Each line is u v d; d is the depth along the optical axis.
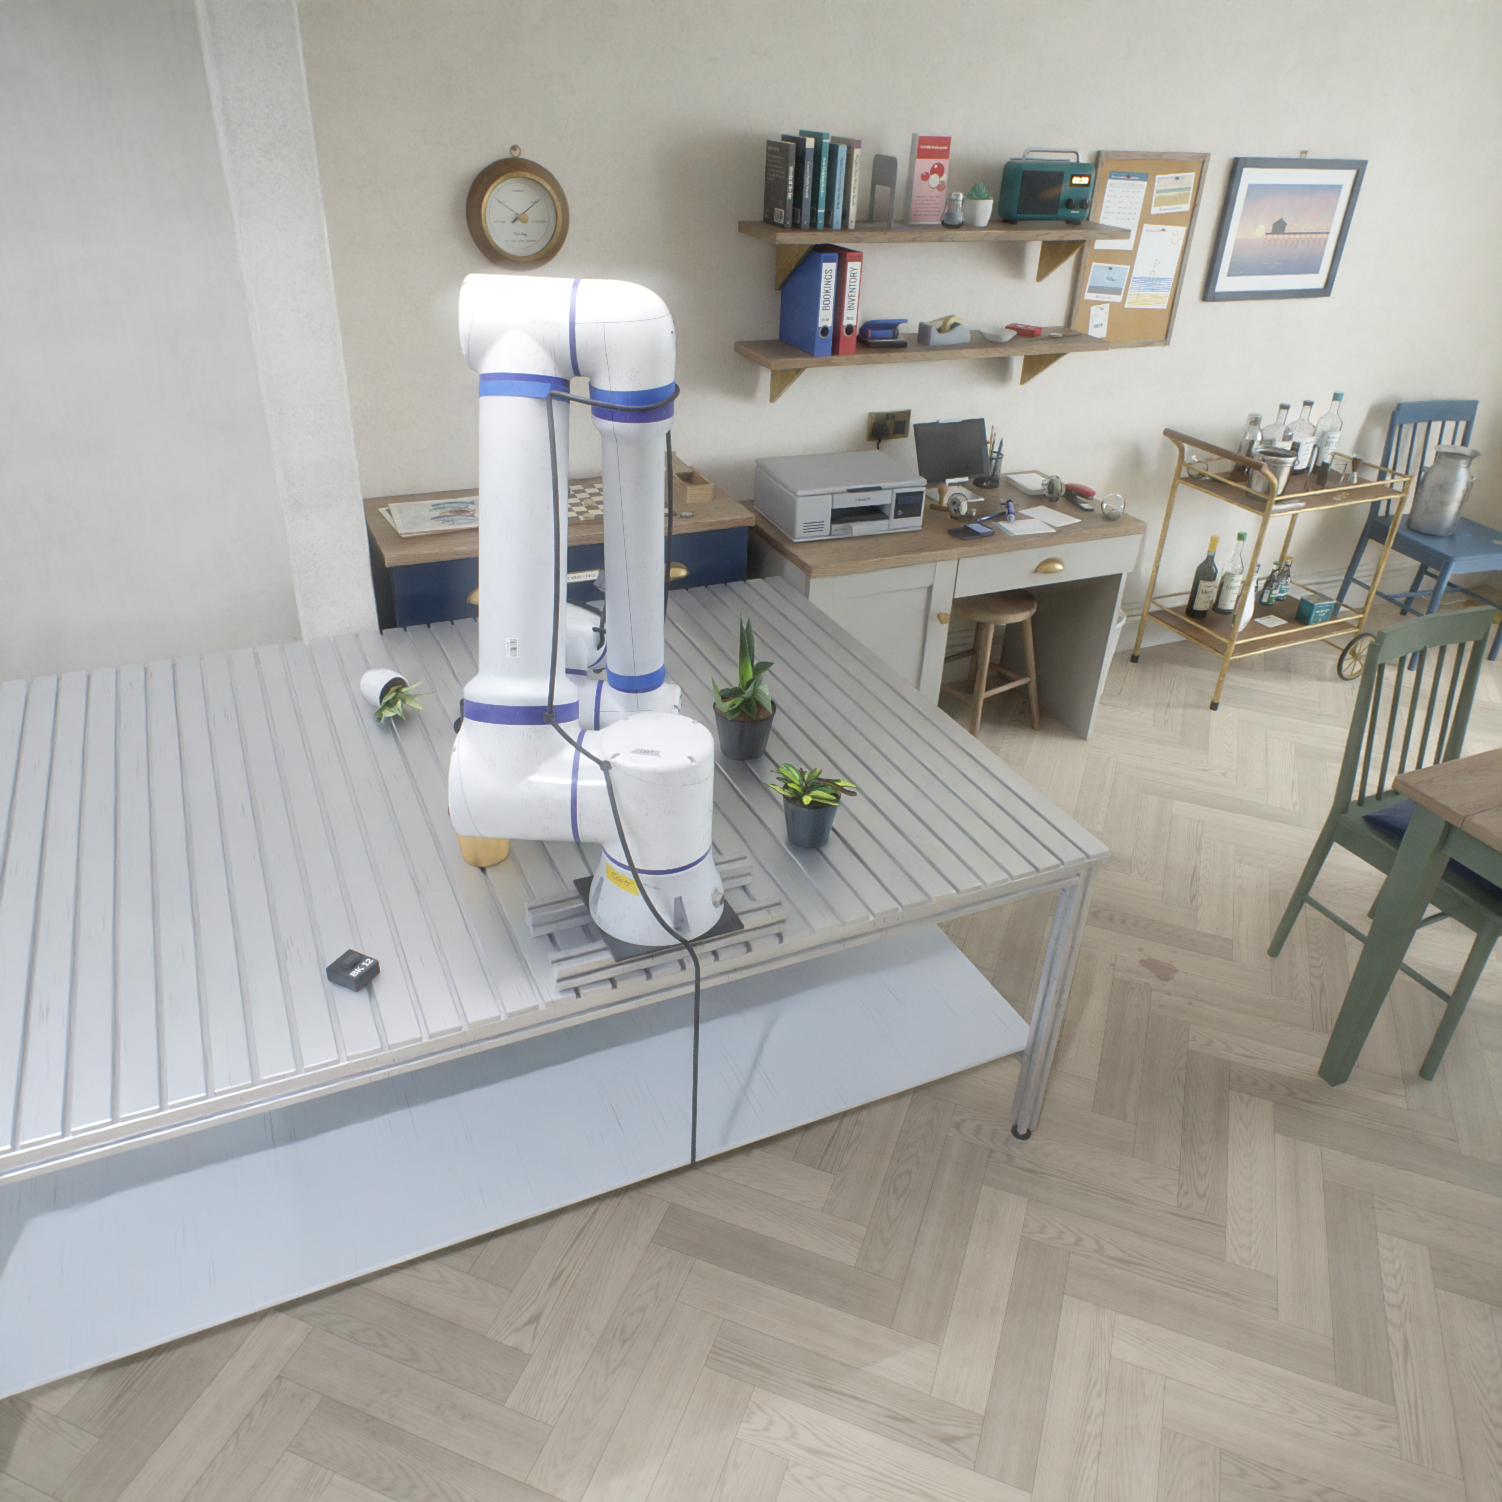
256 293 2.258
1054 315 3.572
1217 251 3.687
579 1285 2.030
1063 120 3.273
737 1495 1.744
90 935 1.684
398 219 2.695
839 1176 2.254
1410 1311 2.058
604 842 1.615
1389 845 2.518
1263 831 3.371
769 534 3.169
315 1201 1.883
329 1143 1.983
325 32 2.468
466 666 2.471
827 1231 2.147
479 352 1.481
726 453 3.332
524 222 2.757
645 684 1.740
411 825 1.958
